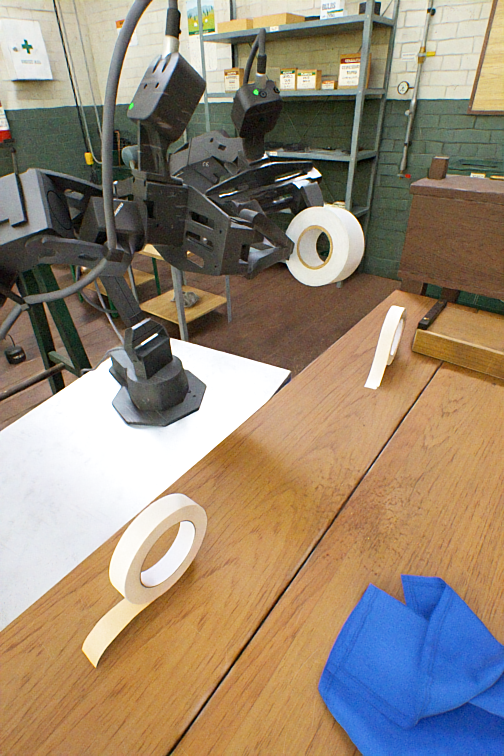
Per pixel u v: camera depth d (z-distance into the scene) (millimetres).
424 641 321
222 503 448
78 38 3828
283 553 398
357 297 2913
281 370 1001
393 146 2717
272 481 472
